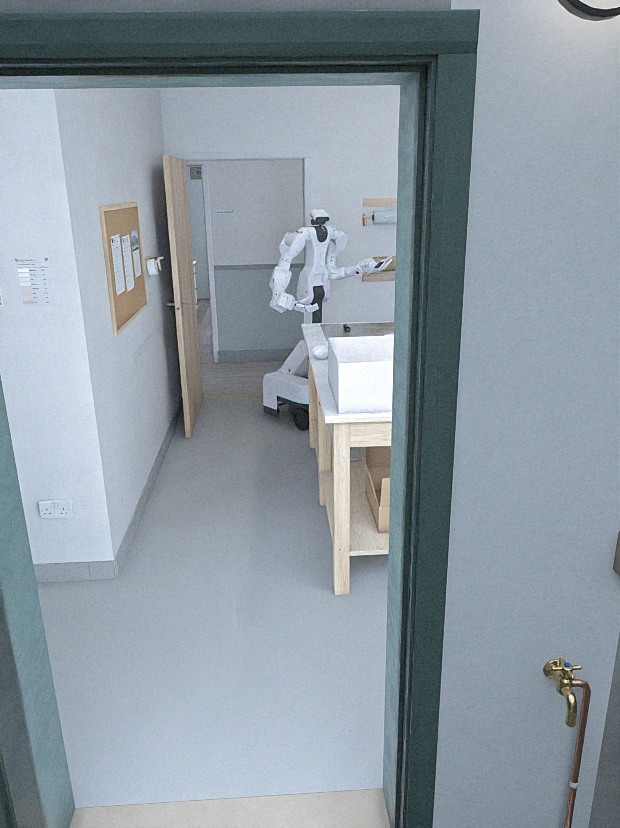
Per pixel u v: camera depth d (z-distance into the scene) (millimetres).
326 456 3884
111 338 3362
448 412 1372
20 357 2905
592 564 1534
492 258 1294
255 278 7014
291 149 5399
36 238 2750
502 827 1785
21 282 2802
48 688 1863
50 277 2803
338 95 5291
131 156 4026
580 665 1552
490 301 1321
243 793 2102
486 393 1383
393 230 5653
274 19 1124
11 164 2654
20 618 1681
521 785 1740
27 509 3138
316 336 4267
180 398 5733
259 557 3439
